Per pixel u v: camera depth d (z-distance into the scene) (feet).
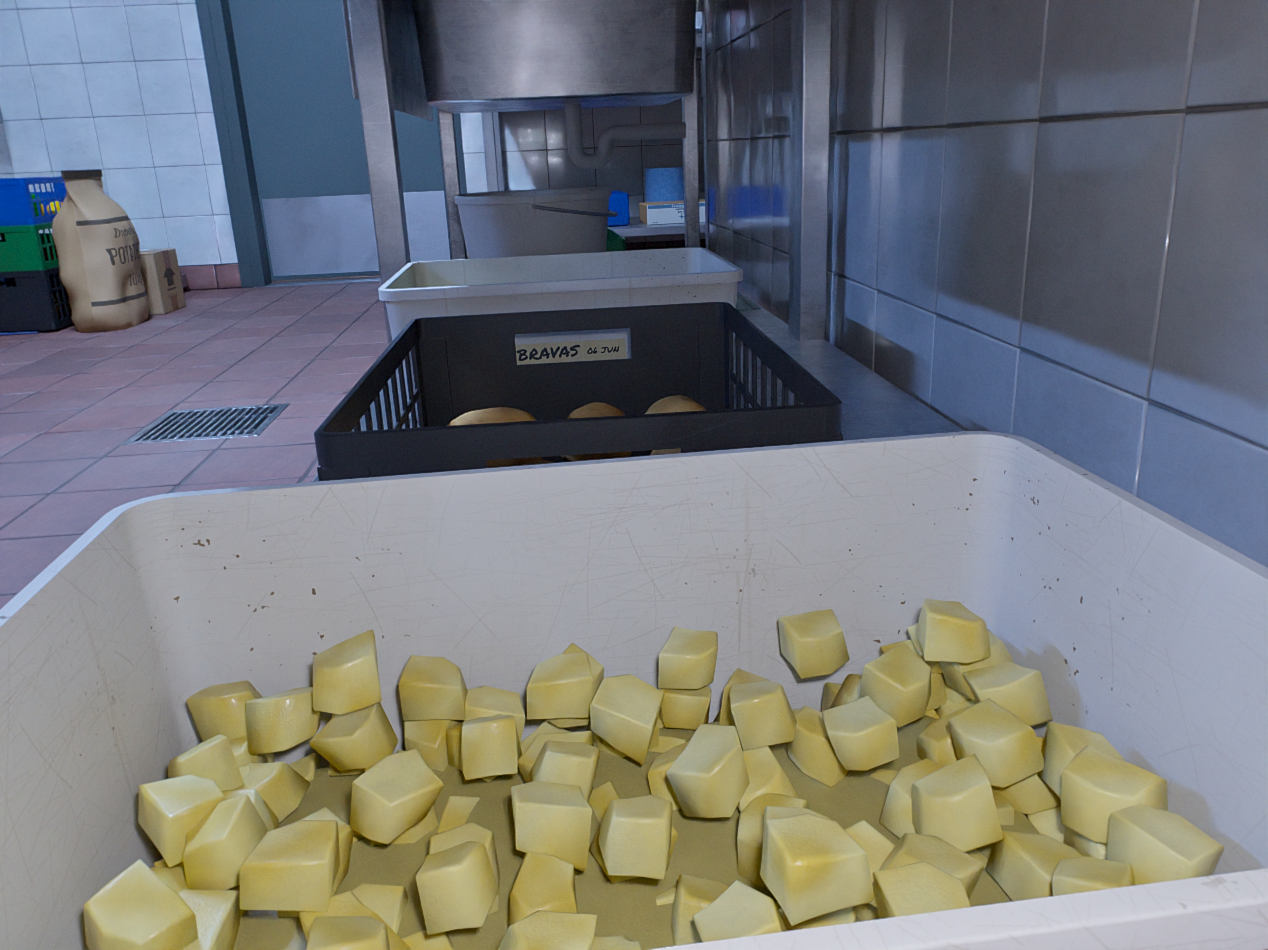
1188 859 0.944
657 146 13.685
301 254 14.064
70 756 1.090
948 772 1.116
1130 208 2.382
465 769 1.223
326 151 13.673
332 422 1.858
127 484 5.376
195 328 10.487
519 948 0.872
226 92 12.977
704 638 1.400
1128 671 1.191
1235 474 2.076
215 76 12.906
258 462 5.680
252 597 1.403
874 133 4.154
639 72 6.345
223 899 1.049
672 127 7.268
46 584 1.086
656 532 1.453
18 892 0.959
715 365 3.089
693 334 3.057
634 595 1.475
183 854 1.093
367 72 4.196
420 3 6.120
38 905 0.990
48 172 13.090
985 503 1.496
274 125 13.510
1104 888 0.924
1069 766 1.075
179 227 13.450
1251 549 2.043
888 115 3.969
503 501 1.413
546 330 3.017
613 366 3.070
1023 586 1.431
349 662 1.233
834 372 4.063
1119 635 1.207
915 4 3.617
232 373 8.127
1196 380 2.180
